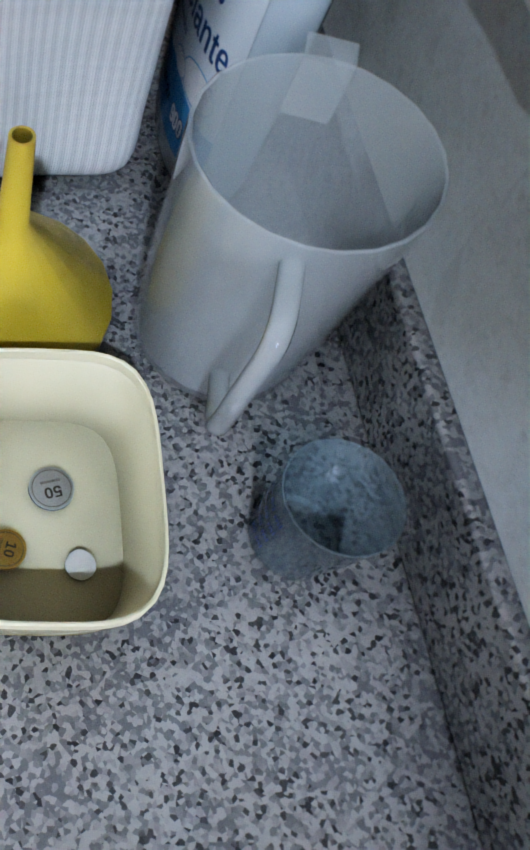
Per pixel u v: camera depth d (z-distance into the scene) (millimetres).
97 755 347
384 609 382
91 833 334
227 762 349
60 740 348
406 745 356
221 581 383
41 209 472
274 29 365
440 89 364
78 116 439
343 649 373
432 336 377
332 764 351
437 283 372
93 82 420
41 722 351
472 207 346
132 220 473
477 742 339
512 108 319
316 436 419
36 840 331
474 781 342
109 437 402
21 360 368
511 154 321
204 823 338
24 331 399
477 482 346
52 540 385
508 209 324
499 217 329
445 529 356
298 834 338
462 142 350
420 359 372
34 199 475
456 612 351
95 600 373
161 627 372
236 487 404
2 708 353
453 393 364
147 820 337
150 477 352
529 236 313
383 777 350
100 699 357
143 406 362
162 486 337
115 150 462
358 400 426
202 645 370
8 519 388
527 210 314
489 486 342
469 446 354
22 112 430
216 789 344
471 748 343
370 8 417
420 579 376
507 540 332
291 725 357
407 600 385
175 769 346
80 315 411
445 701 360
